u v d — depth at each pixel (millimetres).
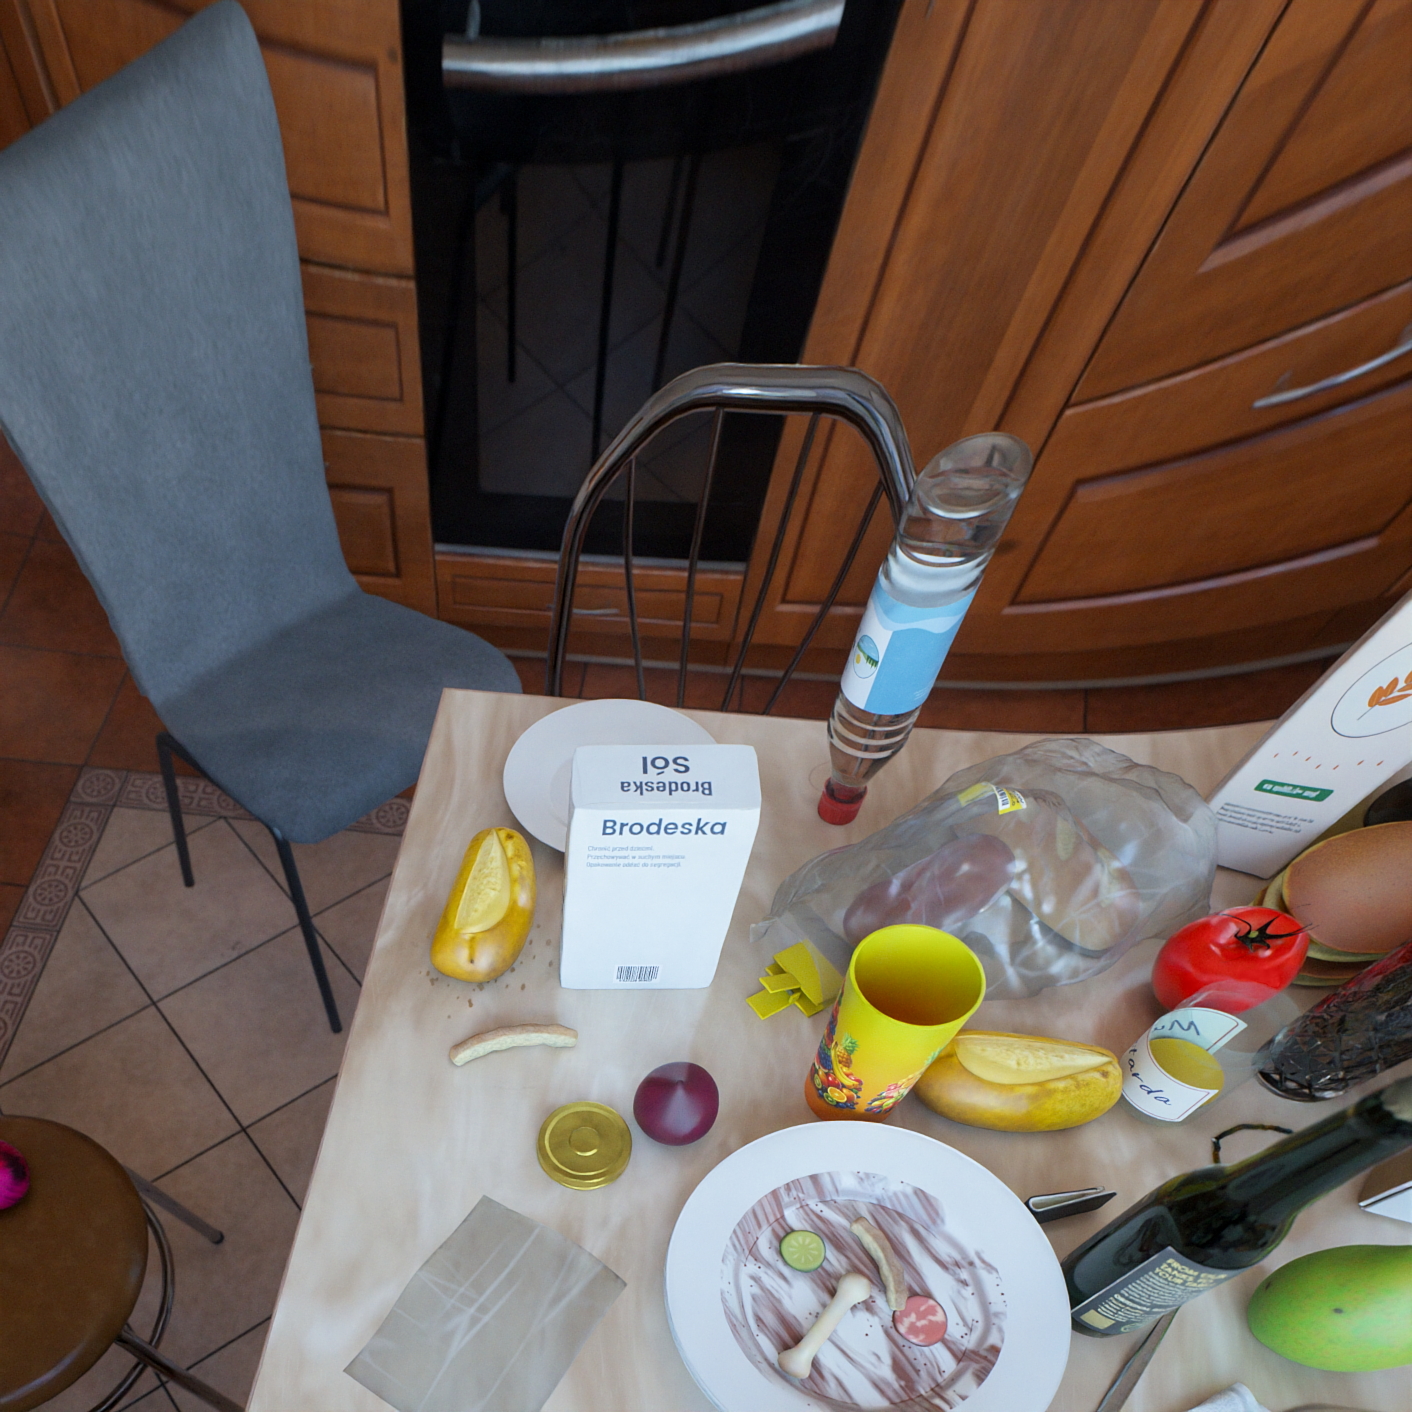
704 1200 637
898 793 807
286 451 1346
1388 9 1442
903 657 652
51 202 1157
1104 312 1537
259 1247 1559
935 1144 644
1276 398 1586
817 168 1458
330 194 1542
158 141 1188
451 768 841
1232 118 1461
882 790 809
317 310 1618
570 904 665
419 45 1455
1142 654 1895
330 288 1598
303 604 1466
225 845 1896
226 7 1204
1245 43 1435
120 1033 1734
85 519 1240
